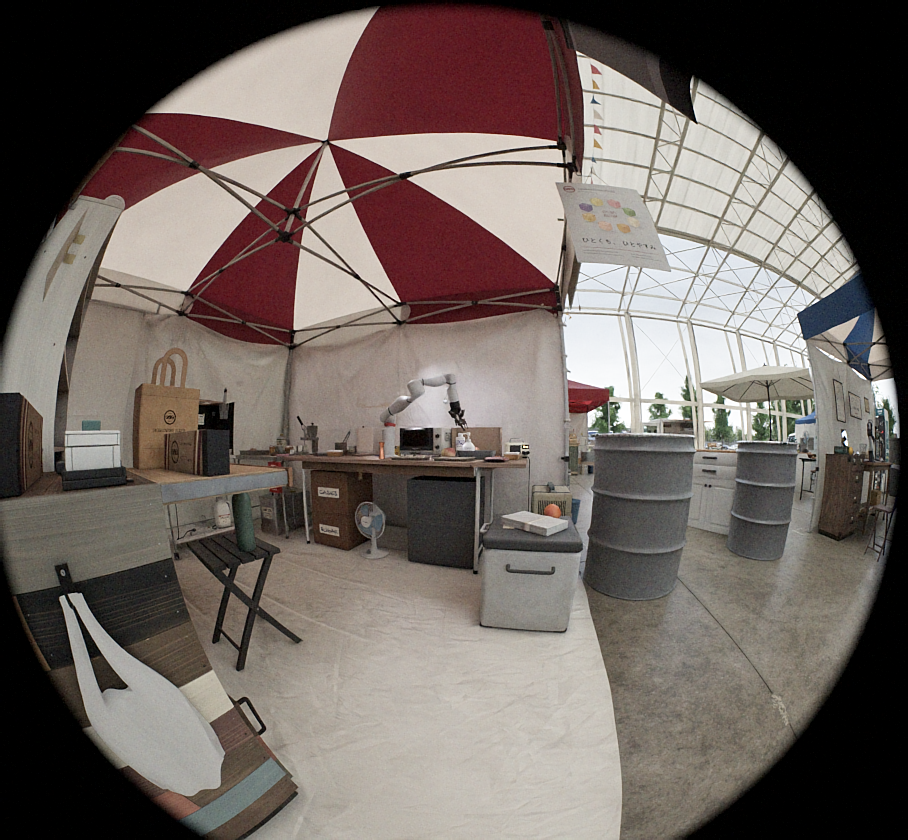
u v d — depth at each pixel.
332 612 1.159
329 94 0.495
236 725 0.205
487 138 0.793
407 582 1.545
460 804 0.276
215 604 0.985
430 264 2.119
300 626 1.003
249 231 1.454
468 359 2.427
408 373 2.601
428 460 1.757
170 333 1.536
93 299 0.646
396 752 0.449
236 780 0.128
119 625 0.112
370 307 2.688
